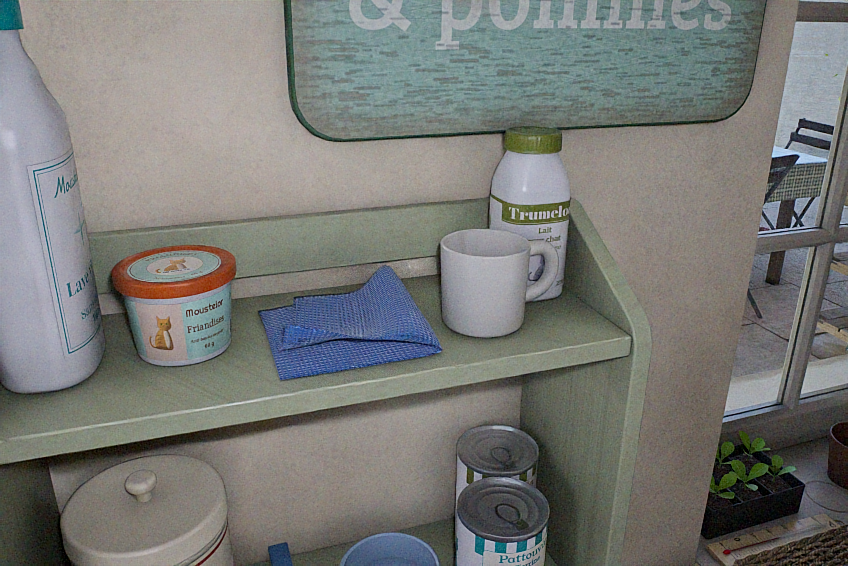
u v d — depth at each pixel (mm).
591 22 560
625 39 575
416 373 451
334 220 553
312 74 502
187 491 521
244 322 518
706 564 885
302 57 496
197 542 486
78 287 418
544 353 480
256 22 495
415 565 648
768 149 692
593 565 593
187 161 512
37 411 403
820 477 1049
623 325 512
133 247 509
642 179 653
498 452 645
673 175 664
